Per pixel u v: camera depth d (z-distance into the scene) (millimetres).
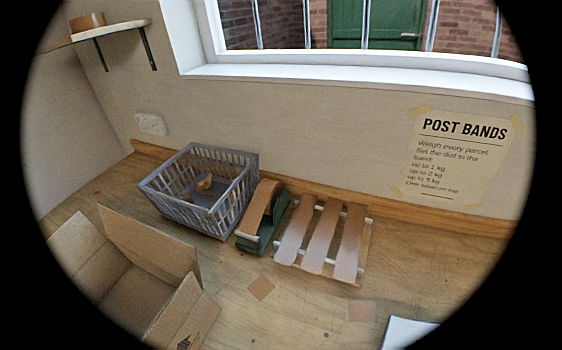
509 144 399
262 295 480
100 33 493
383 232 592
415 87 432
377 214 638
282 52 661
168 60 673
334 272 471
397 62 534
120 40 717
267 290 490
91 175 1038
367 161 576
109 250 493
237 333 412
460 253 500
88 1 681
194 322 364
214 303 425
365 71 528
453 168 484
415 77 467
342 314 429
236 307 461
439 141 467
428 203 565
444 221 551
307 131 603
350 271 469
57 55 810
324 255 510
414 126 474
